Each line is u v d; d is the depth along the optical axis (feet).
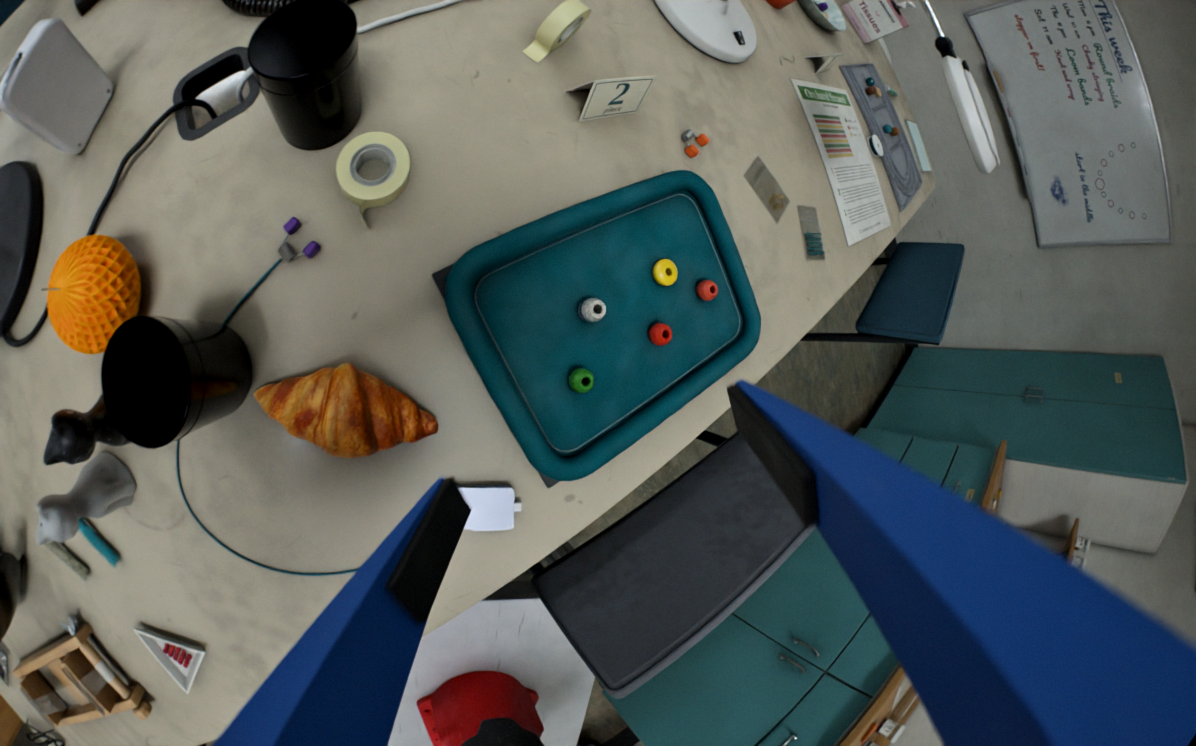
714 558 1.280
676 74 1.241
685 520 1.499
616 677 0.961
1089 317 3.237
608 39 1.113
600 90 0.980
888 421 5.685
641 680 0.949
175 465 0.623
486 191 0.977
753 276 1.414
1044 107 2.549
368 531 0.867
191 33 0.502
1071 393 3.229
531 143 1.022
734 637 3.697
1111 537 1.863
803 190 1.570
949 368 5.721
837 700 2.389
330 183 0.796
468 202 0.958
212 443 0.681
